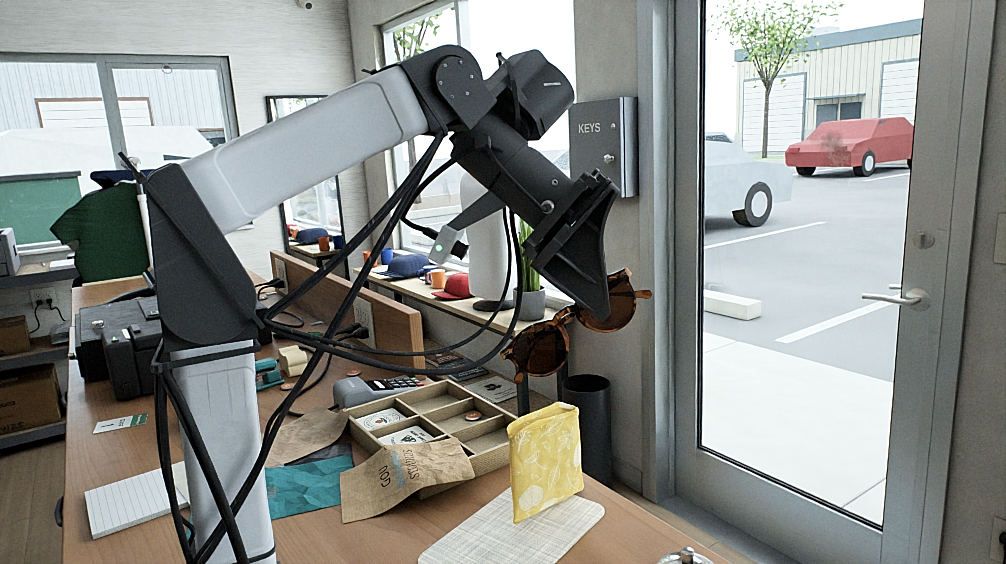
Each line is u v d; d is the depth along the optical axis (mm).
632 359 2564
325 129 481
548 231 584
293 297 462
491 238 2858
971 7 1422
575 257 564
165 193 416
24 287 3593
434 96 510
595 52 2446
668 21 2206
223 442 480
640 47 2240
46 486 2999
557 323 580
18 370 3544
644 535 784
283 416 488
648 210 2340
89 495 940
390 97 494
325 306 1775
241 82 4066
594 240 558
